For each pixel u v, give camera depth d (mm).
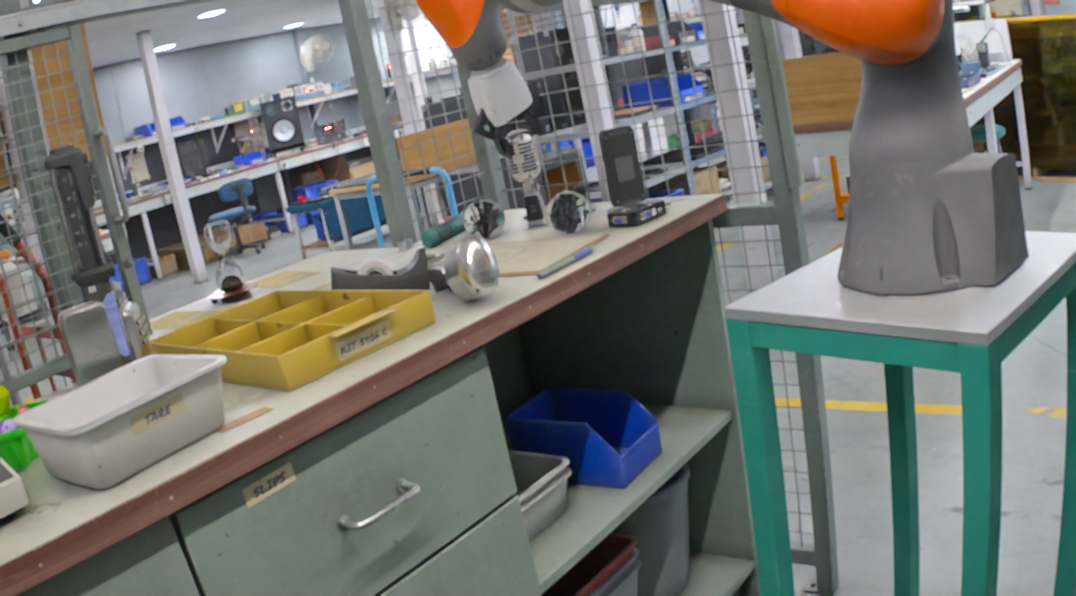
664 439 1791
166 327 1589
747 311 1173
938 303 1031
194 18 7634
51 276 1320
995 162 1019
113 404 994
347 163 10855
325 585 1018
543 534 1520
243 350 1142
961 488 2166
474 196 4532
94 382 979
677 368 1909
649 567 1822
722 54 3396
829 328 1077
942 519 2056
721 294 1799
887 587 1859
